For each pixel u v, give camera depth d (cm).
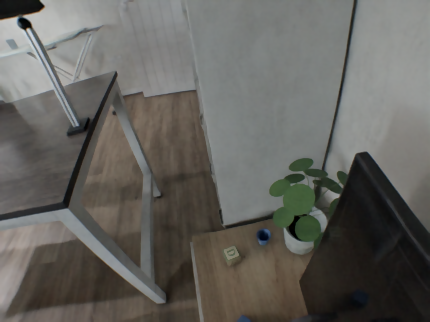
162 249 118.9
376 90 38.3
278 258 62.4
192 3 32.4
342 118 52.0
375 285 20.9
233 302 54.9
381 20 32.7
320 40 39.4
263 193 66.3
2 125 73.4
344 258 27.7
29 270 112.7
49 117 71.3
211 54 38.5
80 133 60.0
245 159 56.2
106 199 148.8
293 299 53.3
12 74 215.4
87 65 229.8
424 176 31.1
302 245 55.8
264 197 67.7
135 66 226.0
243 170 58.5
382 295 19.8
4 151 59.3
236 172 58.6
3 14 36.6
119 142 195.0
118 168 170.4
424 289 14.9
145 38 207.3
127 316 93.4
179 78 238.2
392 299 18.4
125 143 192.8
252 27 36.4
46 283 106.6
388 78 34.6
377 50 35.4
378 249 20.2
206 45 37.3
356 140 48.1
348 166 53.3
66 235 129.2
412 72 29.7
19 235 131.4
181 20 198.2
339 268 29.3
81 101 76.2
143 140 192.6
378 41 34.6
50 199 42.7
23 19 41.5
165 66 228.3
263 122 49.9
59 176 47.7
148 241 98.9
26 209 41.4
